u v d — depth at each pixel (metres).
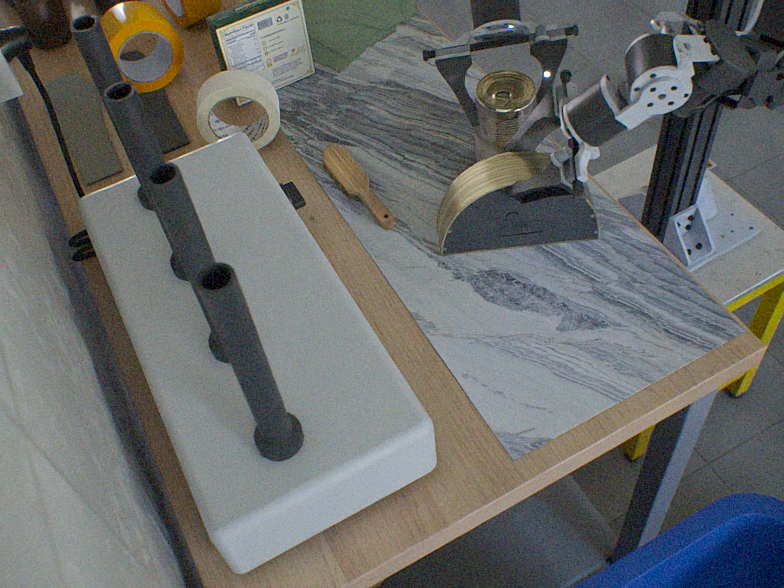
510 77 1.016
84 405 0.690
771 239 1.475
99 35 0.780
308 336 0.813
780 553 0.885
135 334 0.838
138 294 0.868
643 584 0.864
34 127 1.220
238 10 1.122
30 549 0.376
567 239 0.980
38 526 0.404
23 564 0.357
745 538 0.905
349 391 0.770
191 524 0.811
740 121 2.344
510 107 0.976
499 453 0.826
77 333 0.845
